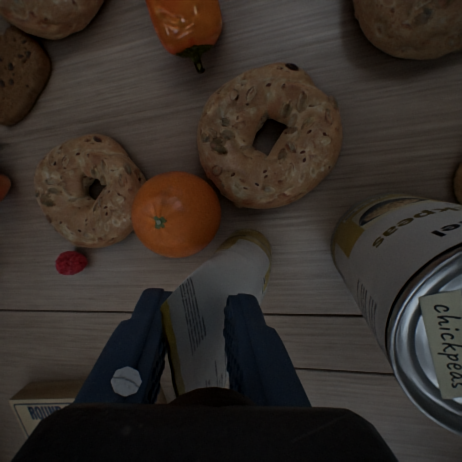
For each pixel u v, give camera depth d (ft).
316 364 0.696
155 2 0.462
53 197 0.655
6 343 0.955
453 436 0.658
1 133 0.752
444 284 0.262
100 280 0.792
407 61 0.507
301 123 0.508
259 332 0.227
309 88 0.487
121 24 0.609
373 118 0.540
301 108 0.497
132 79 0.632
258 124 0.534
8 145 0.756
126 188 0.608
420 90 0.512
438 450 0.676
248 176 0.528
